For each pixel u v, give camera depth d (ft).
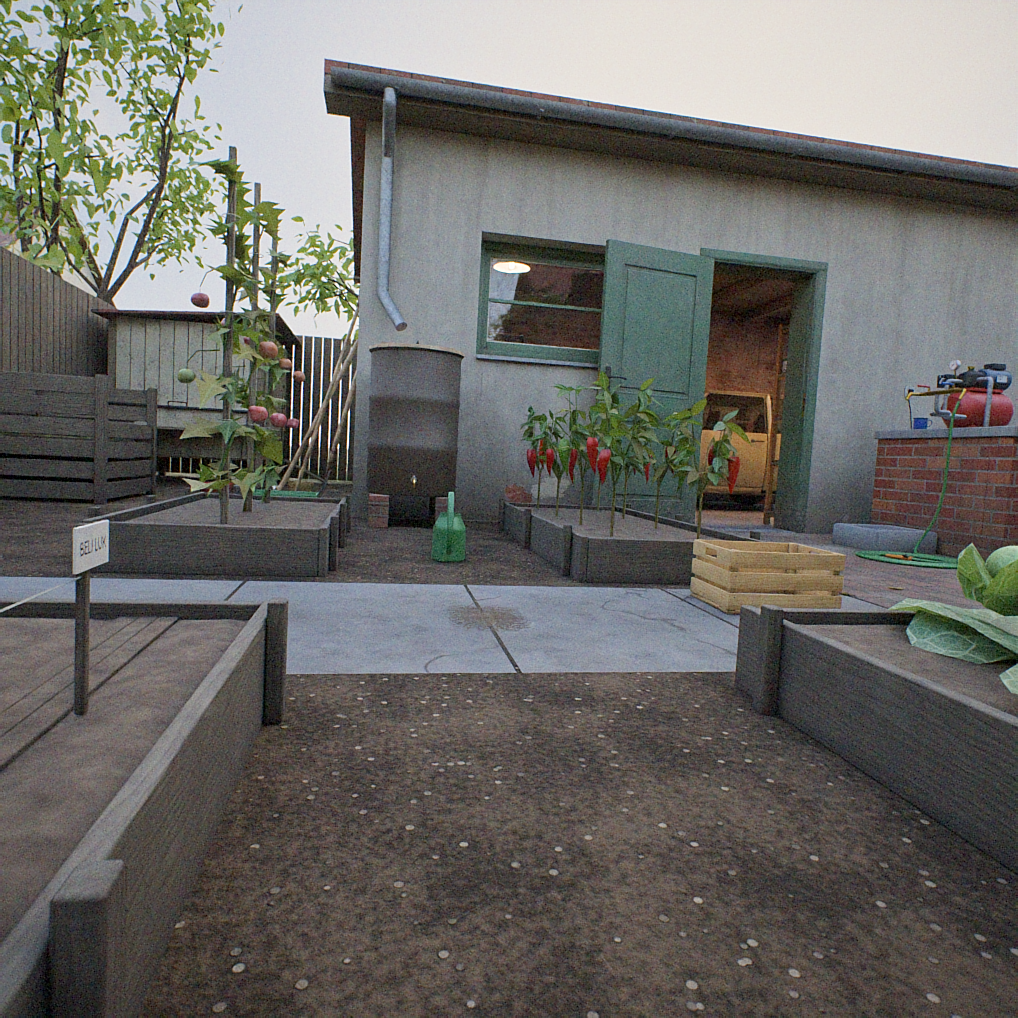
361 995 1.975
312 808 2.974
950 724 3.100
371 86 13.790
